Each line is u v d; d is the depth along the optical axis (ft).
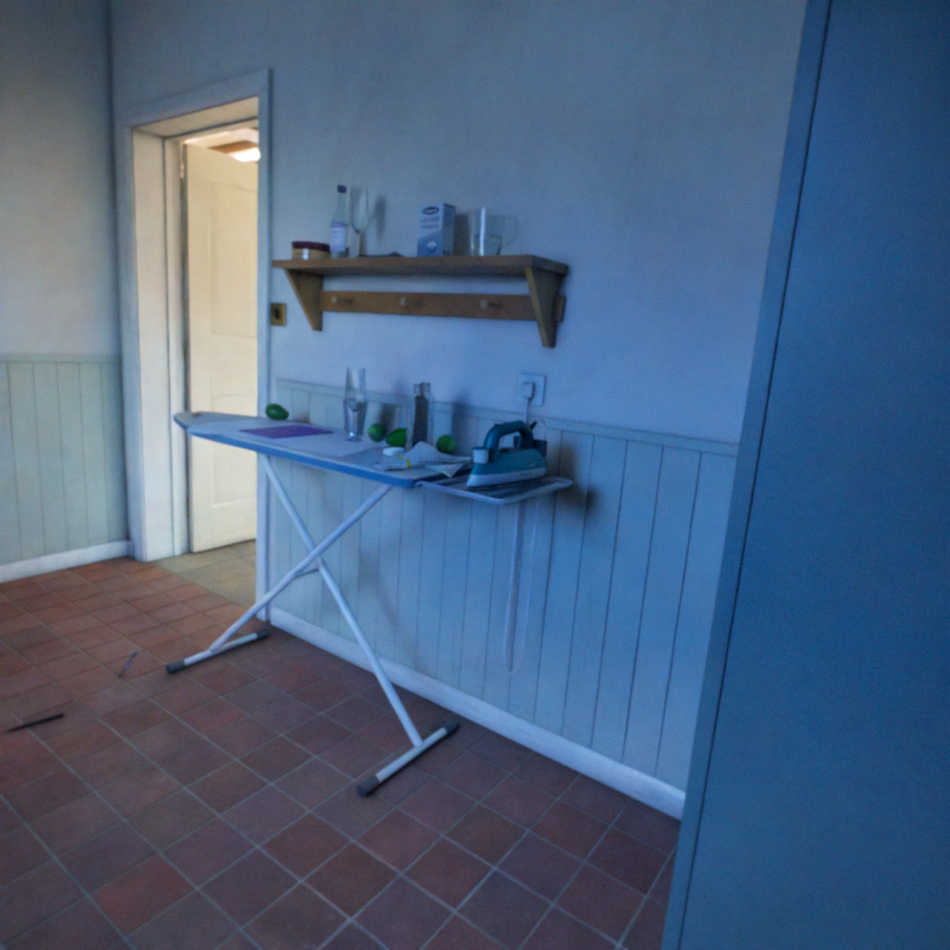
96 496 10.417
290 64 7.341
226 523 11.627
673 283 5.146
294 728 6.526
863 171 1.675
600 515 5.749
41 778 5.571
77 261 9.620
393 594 7.394
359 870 4.855
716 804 2.119
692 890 2.207
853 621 1.818
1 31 8.419
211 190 10.360
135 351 10.003
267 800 5.508
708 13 4.754
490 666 6.694
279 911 4.466
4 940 4.113
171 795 5.499
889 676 1.782
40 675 7.144
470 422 6.458
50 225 9.256
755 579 1.960
